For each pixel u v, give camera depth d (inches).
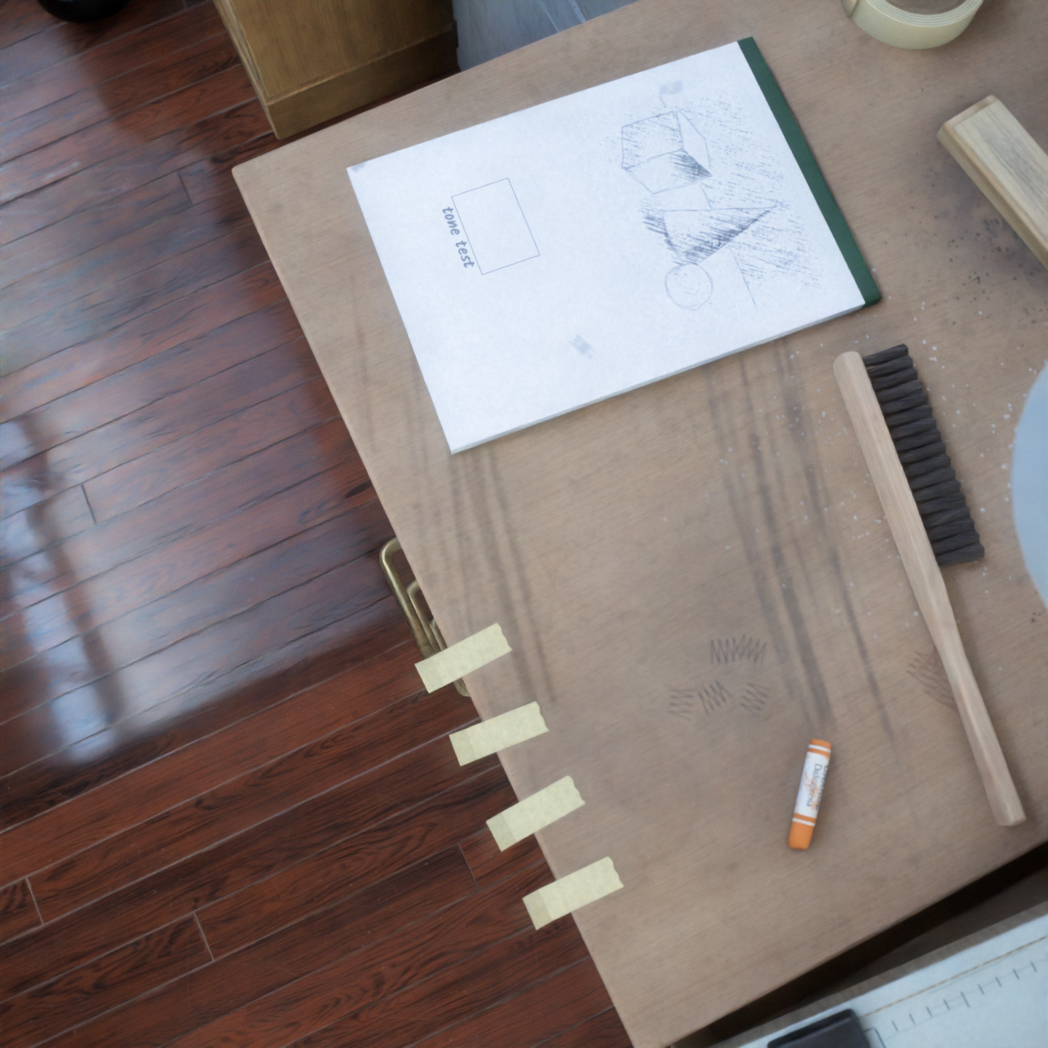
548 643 23.90
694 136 26.48
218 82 61.23
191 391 56.83
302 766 52.34
